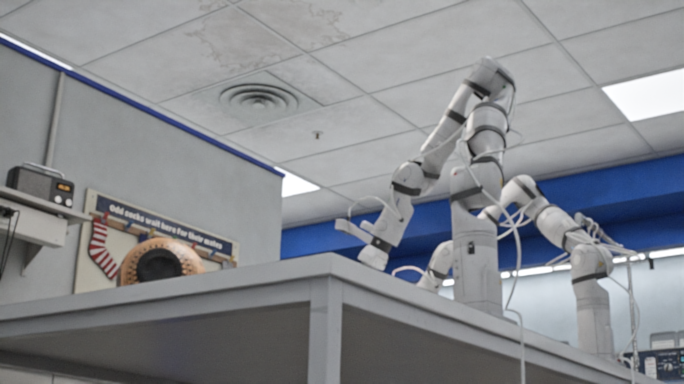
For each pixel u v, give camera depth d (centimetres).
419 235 698.6
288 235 782.8
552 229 249.3
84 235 347.9
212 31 449.0
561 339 770.1
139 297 142.3
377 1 410.2
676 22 424.4
